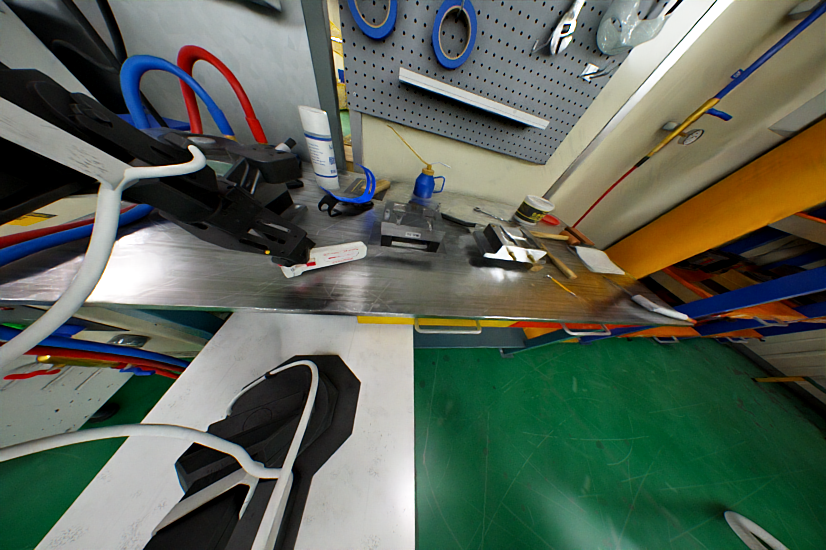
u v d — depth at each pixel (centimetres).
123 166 8.4
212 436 11.9
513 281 43.7
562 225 85.4
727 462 94.6
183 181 12.8
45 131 6.8
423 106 54.3
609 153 71.8
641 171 78.9
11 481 48.0
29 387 43.1
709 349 161.4
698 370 138.9
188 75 27.9
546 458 78.1
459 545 57.1
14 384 41.3
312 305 27.2
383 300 30.9
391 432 30.6
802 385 145.6
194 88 28.8
